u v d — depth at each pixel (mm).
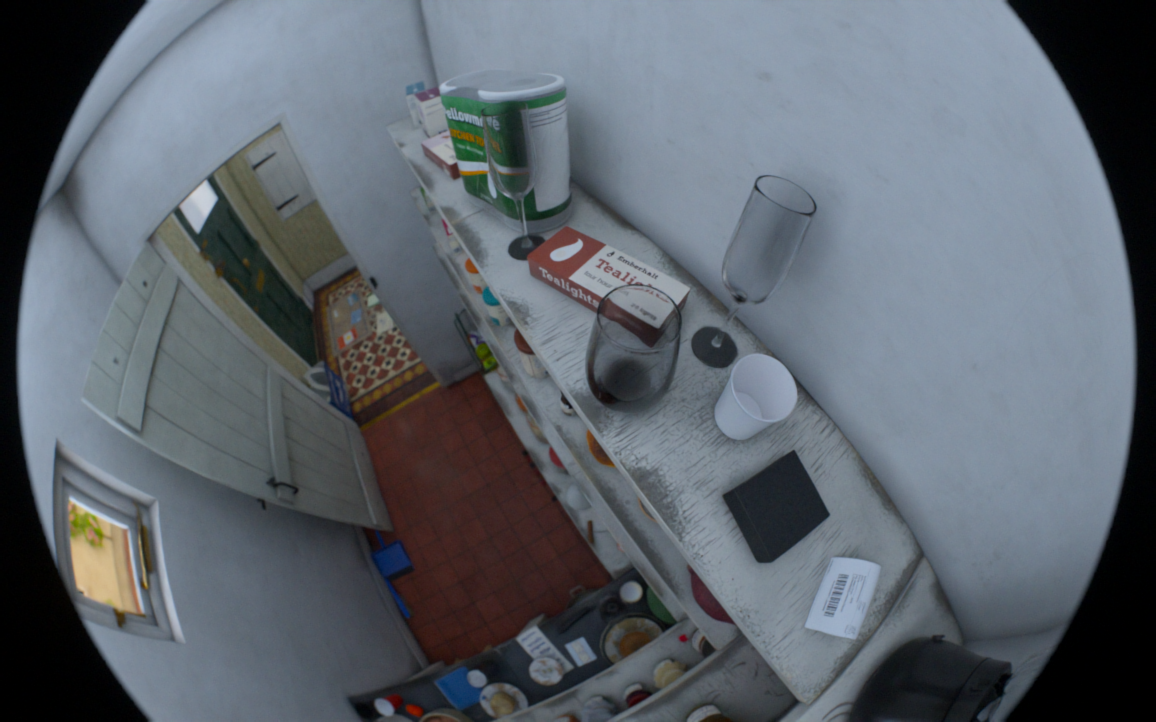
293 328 2311
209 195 1287
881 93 127
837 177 208
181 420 594
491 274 468
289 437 1271
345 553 1513
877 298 228
